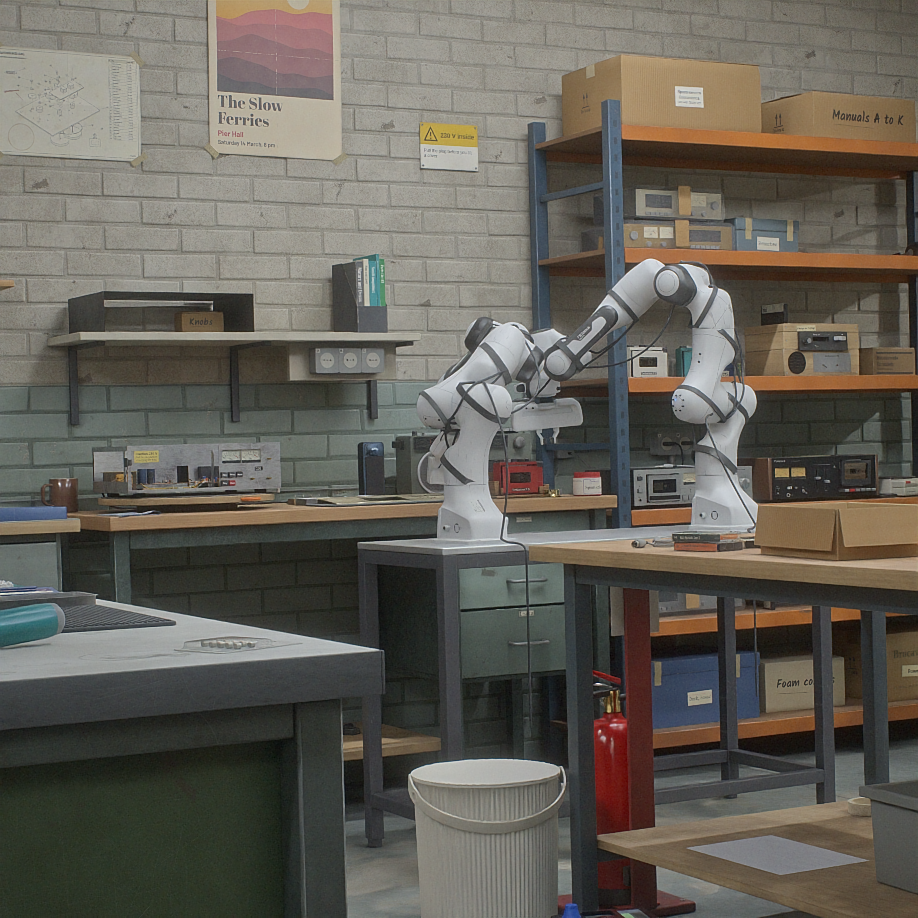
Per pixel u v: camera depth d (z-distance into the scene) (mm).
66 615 1912
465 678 5477
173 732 1503
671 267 5209
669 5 6472
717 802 5468
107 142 5557
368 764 4973
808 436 6746
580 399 6307
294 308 5834
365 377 5720
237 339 5423
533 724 6220
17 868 1485
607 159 5774
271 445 5287
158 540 5006
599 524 5639
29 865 1490
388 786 5863
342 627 5906
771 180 6669
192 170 5681
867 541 3274
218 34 5714
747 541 3693
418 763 6025
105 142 5554
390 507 5288
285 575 5818
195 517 5024
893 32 6929
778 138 6058
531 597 5556
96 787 1515
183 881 1548
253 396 5772
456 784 3936
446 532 4846
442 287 6070
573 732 3970
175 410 5659
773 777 5071
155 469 5433
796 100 6275
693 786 4953
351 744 5385
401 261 6003
